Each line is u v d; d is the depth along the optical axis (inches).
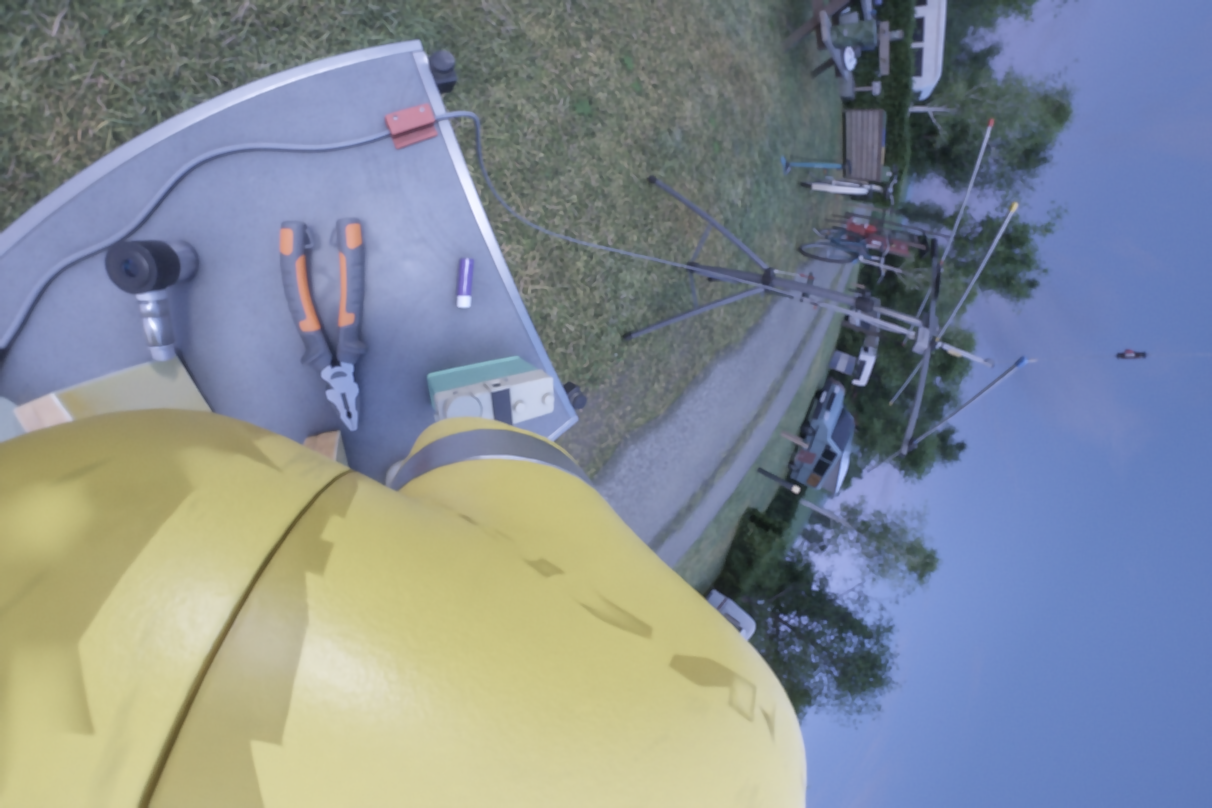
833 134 106.13
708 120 41.15
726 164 50.38
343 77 3.00
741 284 74.78
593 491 2.80
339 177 4.60
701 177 47.09
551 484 2.29
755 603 427.29
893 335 340.35
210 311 3.07
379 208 6.00
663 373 63.07
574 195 32.29
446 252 8.40
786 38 43.62
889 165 125.21
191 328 2.72
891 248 110.34
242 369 4.27
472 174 22.66
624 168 35.39
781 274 96.88
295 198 3.92
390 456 9.40
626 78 26.98
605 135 30.57
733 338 82.98
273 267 4.23
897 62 66.58
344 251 5.25
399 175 5.92
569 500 2.16
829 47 36.45
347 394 7.10
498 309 10.88
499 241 28.85
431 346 9.41
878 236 130.16
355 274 5.84
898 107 89.29
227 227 2.74
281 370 5.35
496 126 21.28
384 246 6.71
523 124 23.15
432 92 5.00
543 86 21.61
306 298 4.98
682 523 119.02
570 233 34.98
